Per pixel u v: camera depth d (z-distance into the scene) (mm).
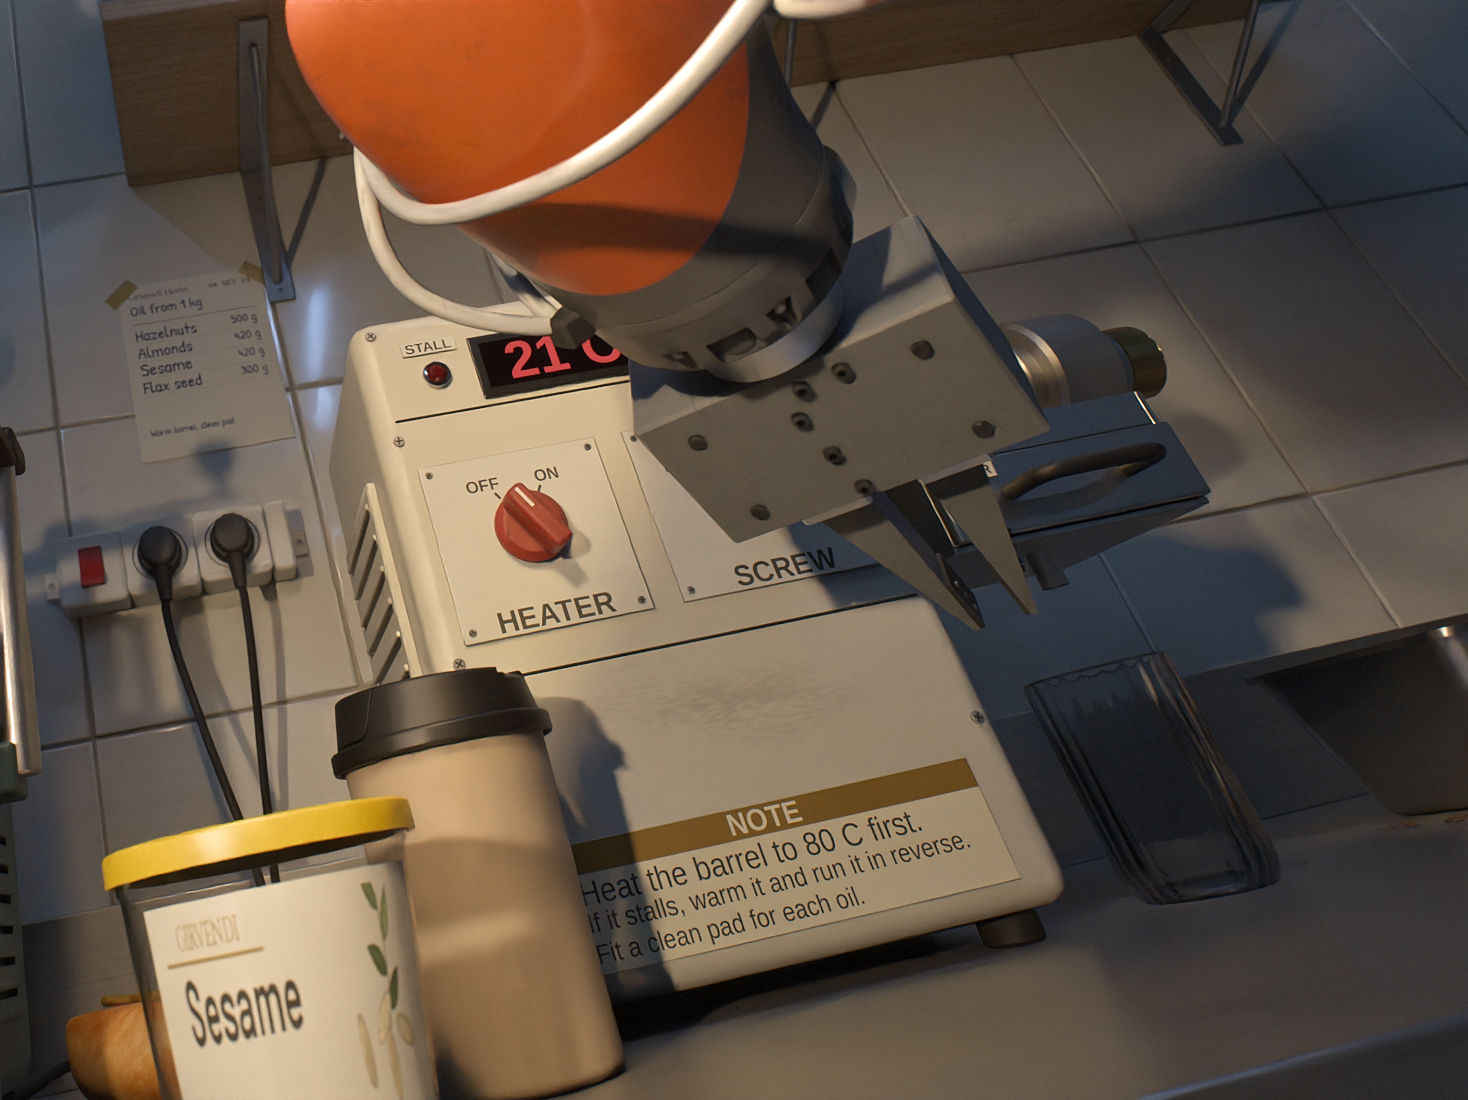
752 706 534
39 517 951
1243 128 1150
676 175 341
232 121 1058
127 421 995
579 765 522
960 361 392
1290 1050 257
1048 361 706
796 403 417
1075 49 1206
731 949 483
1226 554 925
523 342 630
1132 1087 257
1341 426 982
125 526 907
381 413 614
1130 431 633
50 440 986
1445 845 501
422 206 368
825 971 550
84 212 1107
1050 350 706
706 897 492
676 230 353
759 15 275
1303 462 965
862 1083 316
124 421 995
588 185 342
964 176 1122
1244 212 1098
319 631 902
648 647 548
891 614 555
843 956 590
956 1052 328
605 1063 399
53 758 855
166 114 1032
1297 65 1193
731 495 448
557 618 554
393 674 636
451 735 440
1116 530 637
